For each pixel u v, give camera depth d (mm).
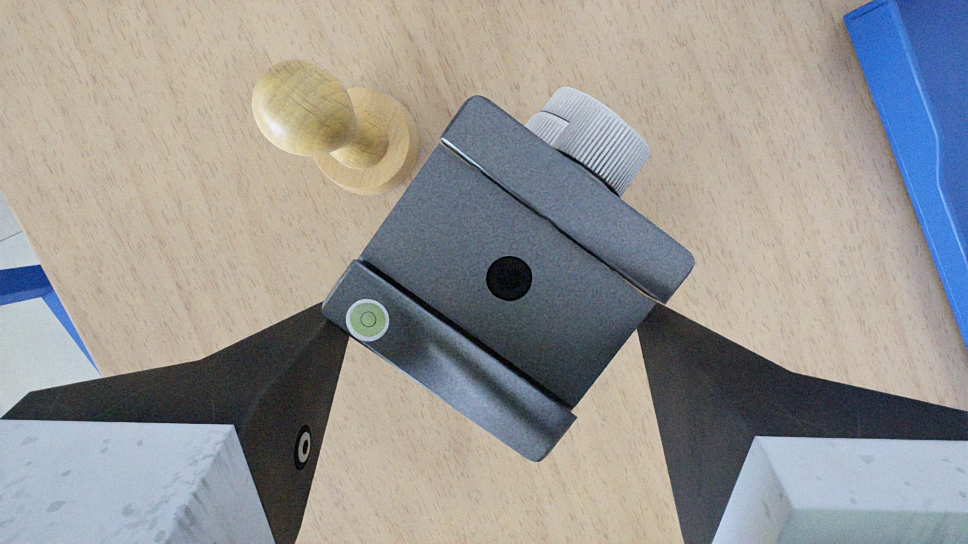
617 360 224
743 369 93
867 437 75
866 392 85
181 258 216
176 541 60
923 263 221
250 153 212
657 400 114
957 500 64
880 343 225
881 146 215
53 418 77
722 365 94
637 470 230
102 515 61
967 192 211
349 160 181
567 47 208
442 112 211
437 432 227
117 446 70
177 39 206
